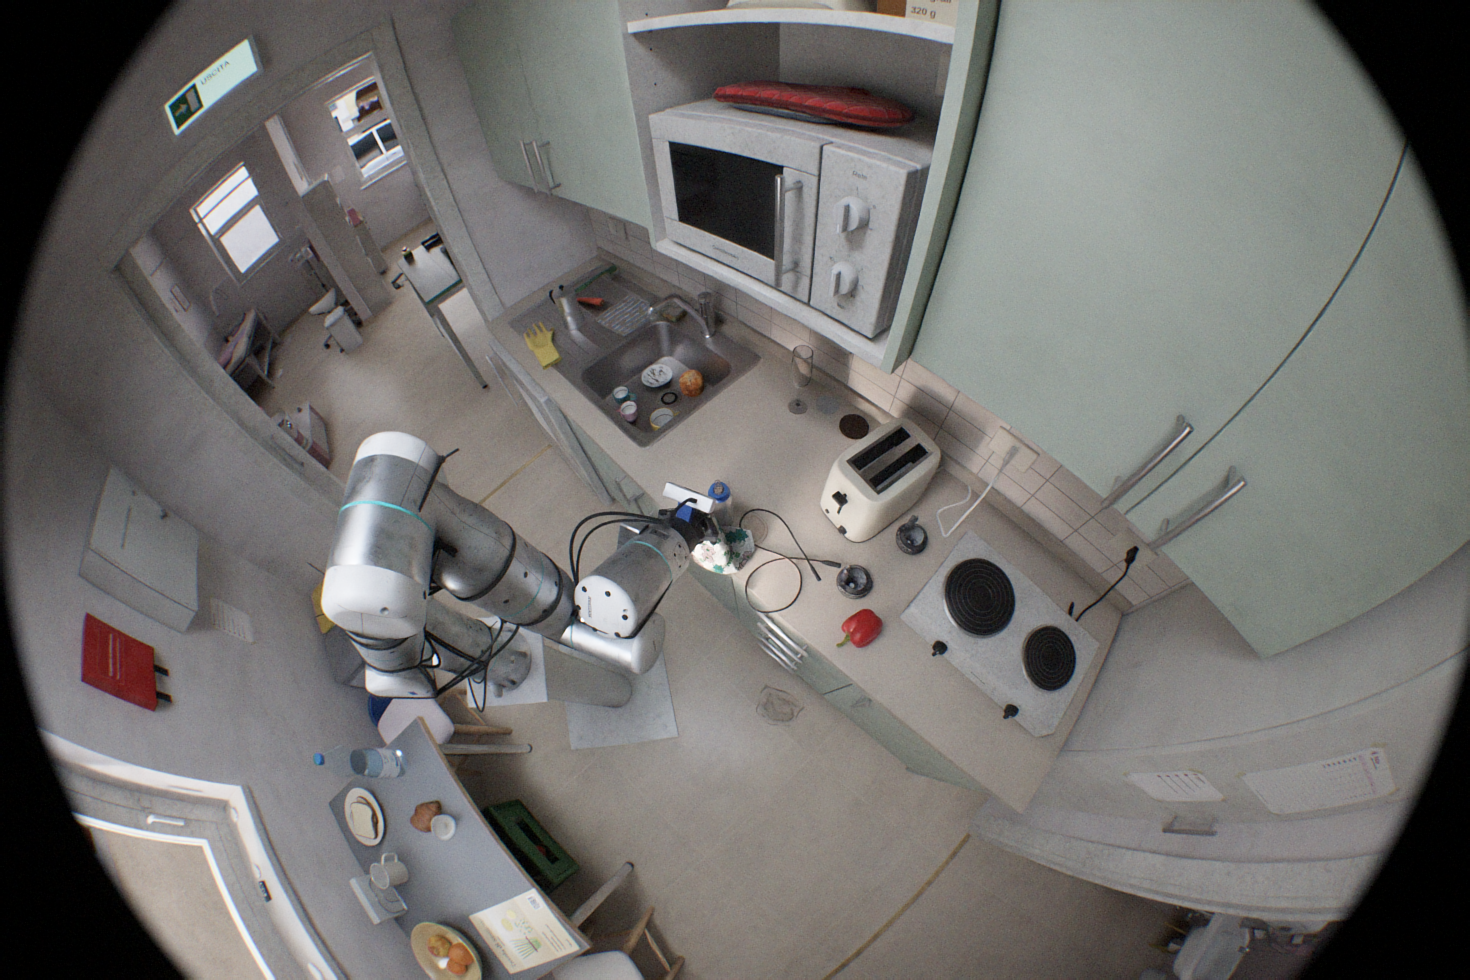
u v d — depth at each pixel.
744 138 0.459
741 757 1.515
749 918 1.146
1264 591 0.280
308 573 1.386
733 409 1.247
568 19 0.471
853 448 0.935
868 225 0.441
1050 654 0.770
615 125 0.641
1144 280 0.272
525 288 1.611
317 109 2.232
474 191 1.168
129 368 0.362
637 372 1.550
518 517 2.100
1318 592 0.198
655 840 1.332
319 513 1.324
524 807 1.356
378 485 0.293
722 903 1.186
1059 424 0.458
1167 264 0.243
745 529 1.028
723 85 0.588
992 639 0.810
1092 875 0.583
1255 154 0.105
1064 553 0.941
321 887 0.441
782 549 1.023
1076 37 0.160
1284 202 0.106
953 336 0.505
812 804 1.402
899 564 0.990
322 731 0.955
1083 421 0.426
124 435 0.401
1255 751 0.246
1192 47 0.086
